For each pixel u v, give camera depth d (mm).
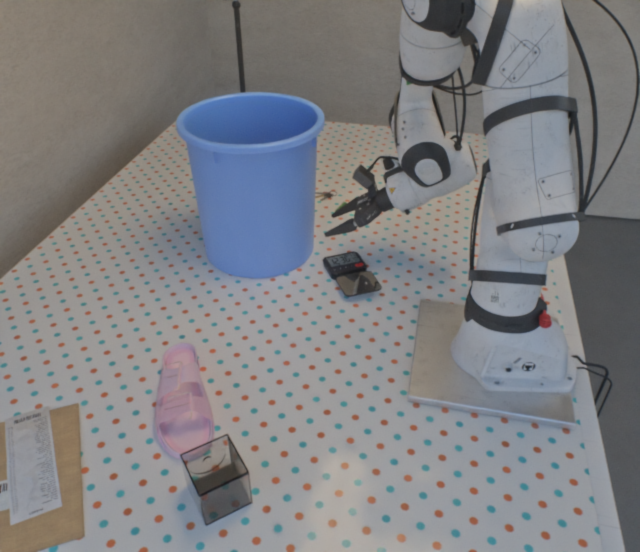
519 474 893
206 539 812
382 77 2706
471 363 1032
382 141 1909
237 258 1272
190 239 1435
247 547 802
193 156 1174
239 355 1106
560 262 1354
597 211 2892
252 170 1130
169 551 798
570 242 789
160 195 1619
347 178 1697
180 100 2513
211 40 2760
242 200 1173
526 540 808
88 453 928
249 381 1052
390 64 2663
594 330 2231
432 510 846
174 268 1336
